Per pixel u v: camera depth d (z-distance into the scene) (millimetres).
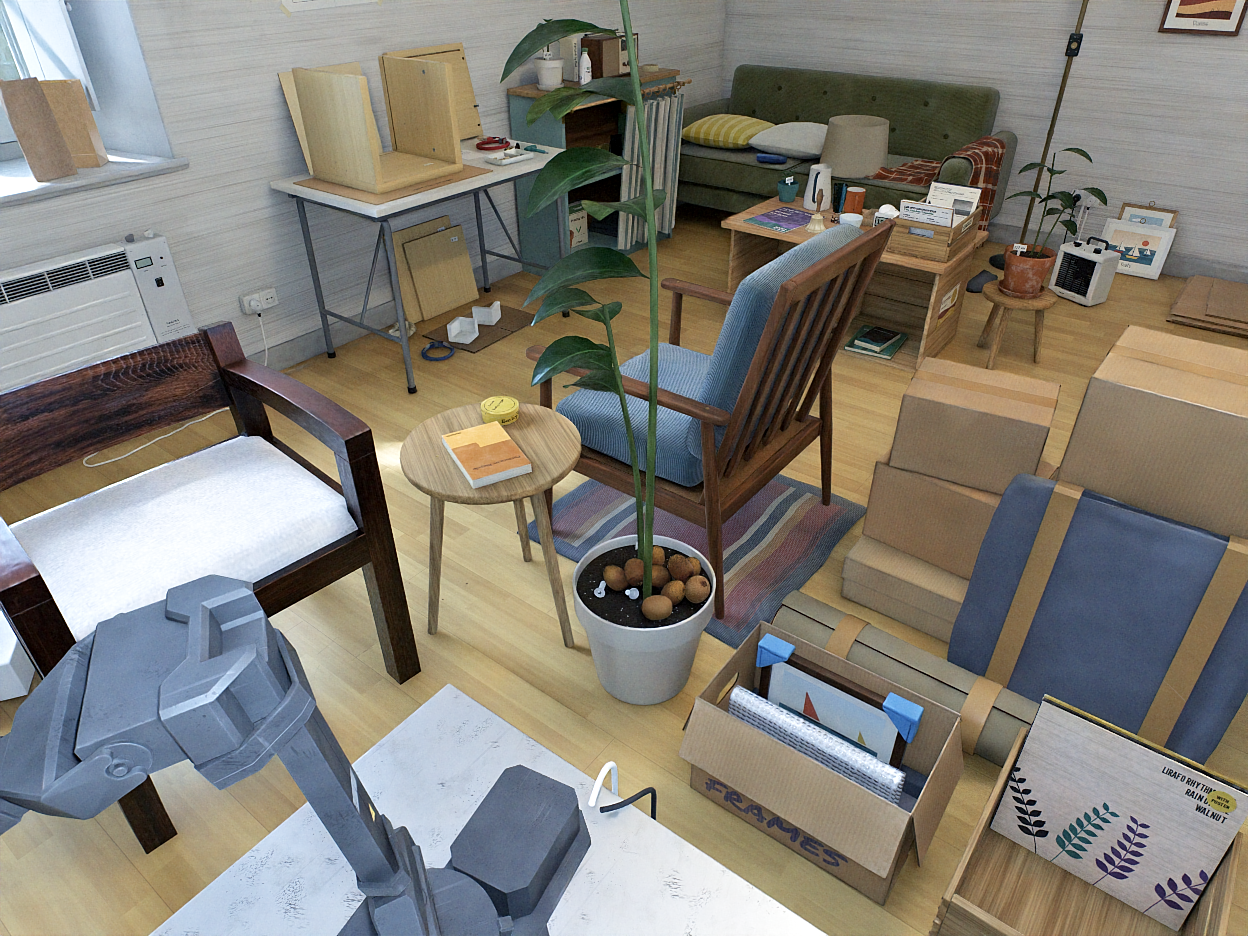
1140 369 1579
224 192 2840
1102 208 4078
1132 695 1651
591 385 1618
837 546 2297
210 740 396
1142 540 1566
